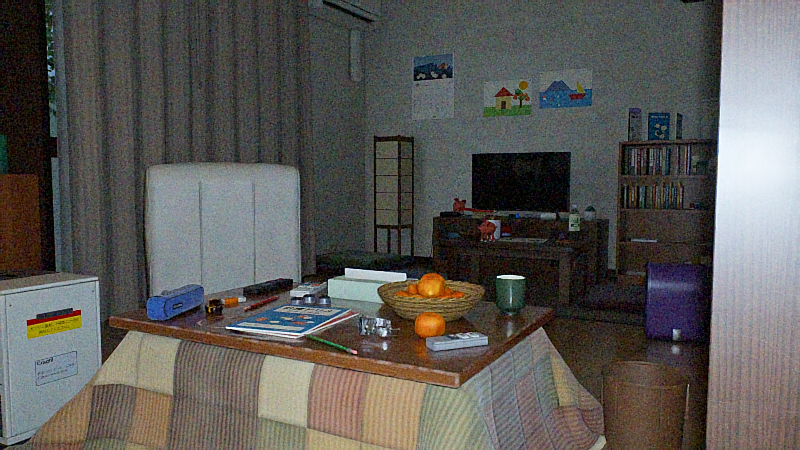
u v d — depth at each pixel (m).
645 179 4.256
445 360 1.102
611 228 4.414
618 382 1.437
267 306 1.568
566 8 4.468
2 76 2.723
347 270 1.739
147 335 1.459
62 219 2.924
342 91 5.042
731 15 0.574
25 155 2.823
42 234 2.904
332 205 4.976
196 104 3.552
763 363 0.579
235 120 3.800
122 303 3.164
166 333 1.369
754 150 0.572
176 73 3.423
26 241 1.978
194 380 1.358
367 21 5.076
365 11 5.005
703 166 3.858
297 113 4.290
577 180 4.508
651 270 2.701
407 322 1.394
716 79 4.033
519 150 4.705
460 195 4.965
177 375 1.384
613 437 1.472
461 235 3.751
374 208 4.991
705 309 2.619
